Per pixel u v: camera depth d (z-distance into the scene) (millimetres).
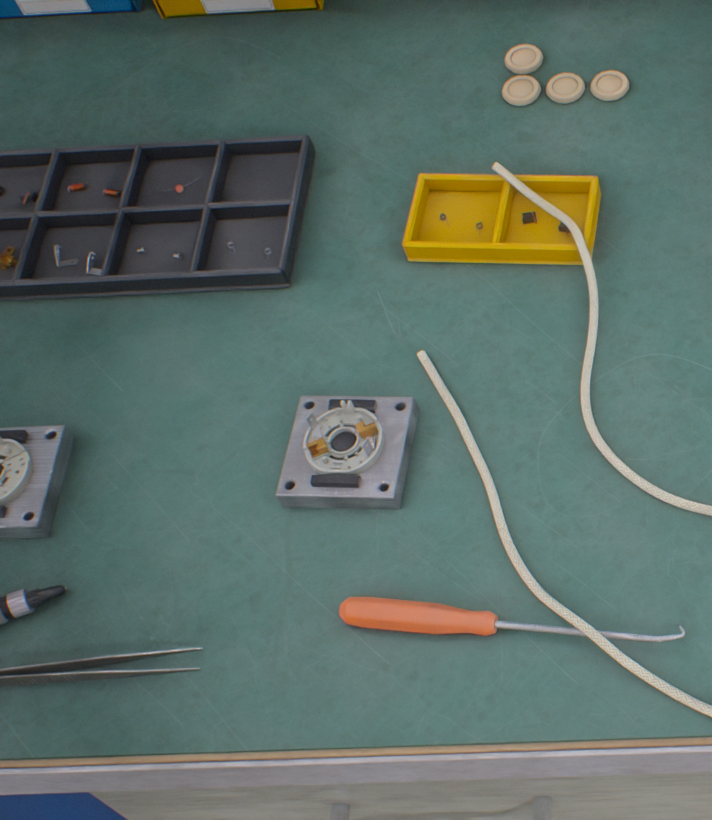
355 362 722
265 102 827
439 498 676
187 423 708
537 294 739
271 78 837
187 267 759
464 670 628
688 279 738
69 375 728
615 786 708
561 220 748
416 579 654
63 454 695
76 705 630
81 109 833
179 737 619
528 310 733
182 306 748
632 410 696
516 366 715
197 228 773
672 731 607
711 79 815
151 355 732
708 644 628
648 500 669
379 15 861
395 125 810
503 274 747
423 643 636
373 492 666
